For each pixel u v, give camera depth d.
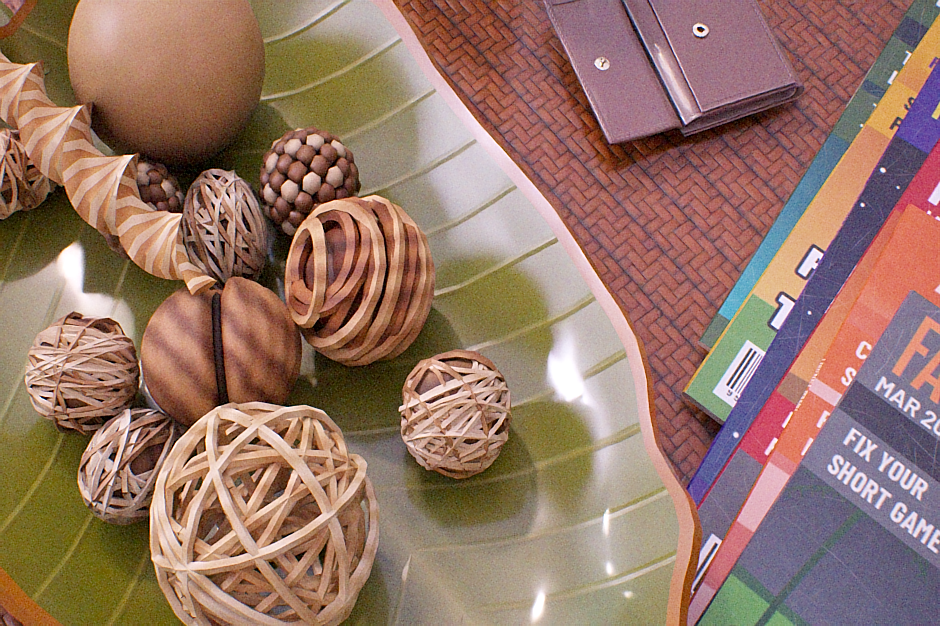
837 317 0.612
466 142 0.617
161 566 0.490
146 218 0.556
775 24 0.722
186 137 0.597
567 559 0.550
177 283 0.616
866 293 0.614
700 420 0.612
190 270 0.540
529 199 0.596
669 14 0.696
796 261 0.633
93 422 0.559
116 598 0.529
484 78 0.702
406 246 0.561
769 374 0.602
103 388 0.549
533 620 0.541
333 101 0.651
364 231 0.553
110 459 0.533
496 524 0.562
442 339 0.603
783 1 0.730
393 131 0.637
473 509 0.566
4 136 0.607
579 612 0.536
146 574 0.544
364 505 0.567
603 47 0.689
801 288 0.626
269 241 0.627
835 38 0.718
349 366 0.577
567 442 0.569
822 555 0.551
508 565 0.554
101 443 0.534
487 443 0.543
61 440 0.574
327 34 0.655
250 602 0.534
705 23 0.694
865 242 0.635
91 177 0.568
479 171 0.612
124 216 0.550
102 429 0.547
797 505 0.561
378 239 0.551
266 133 0.655
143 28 0.576
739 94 0.673
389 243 0.556
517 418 0.582
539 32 0.717
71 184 0.567
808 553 0.552
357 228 0.564
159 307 0.565
